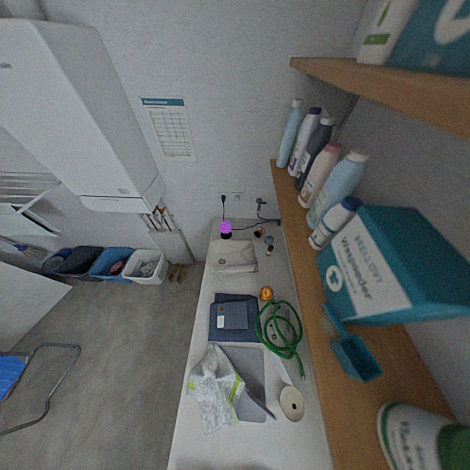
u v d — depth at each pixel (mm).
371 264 241
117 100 639
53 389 1271
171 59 596
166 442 1121
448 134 275
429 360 288
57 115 531
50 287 1621
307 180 512
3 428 1154
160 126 782
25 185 1148
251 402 635
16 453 1084
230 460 548
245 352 739
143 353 1444
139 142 788
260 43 554
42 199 1261
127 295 1779
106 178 734
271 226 1270
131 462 1065
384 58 277
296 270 402
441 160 283
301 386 670
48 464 1057
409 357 291
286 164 735
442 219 278
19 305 1430
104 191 801
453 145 268
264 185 1047
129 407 1228
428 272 185
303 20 511
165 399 1257
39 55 417
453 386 256
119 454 1086
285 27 524
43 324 1587
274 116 729
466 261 195
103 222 1478
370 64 291
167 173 1007
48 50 411
